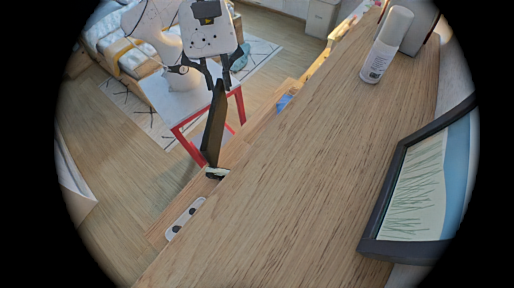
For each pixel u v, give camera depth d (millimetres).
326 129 243
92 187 1468
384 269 159
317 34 2552
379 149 228
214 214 189
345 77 296
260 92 2046
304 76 1079
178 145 1699
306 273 161
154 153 1655
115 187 1479
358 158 221
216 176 638
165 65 723
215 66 936
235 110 1914
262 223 184
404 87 287
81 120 1862
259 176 210
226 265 164
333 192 200
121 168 1572
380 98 273
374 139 235
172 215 590
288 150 227
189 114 778
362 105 265
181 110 787
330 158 222
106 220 1331
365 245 159
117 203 1409
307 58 2360
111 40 1686
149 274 157
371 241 155
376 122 249
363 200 195
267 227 183
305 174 211
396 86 288
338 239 176
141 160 1617
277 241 176
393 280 148
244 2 3190
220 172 622
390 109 262
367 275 157
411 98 274
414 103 269
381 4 1681
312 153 225
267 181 207
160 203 1423
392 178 192
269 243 175
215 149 346
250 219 186
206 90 848
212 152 327
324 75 298
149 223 1340
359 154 224
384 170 213
